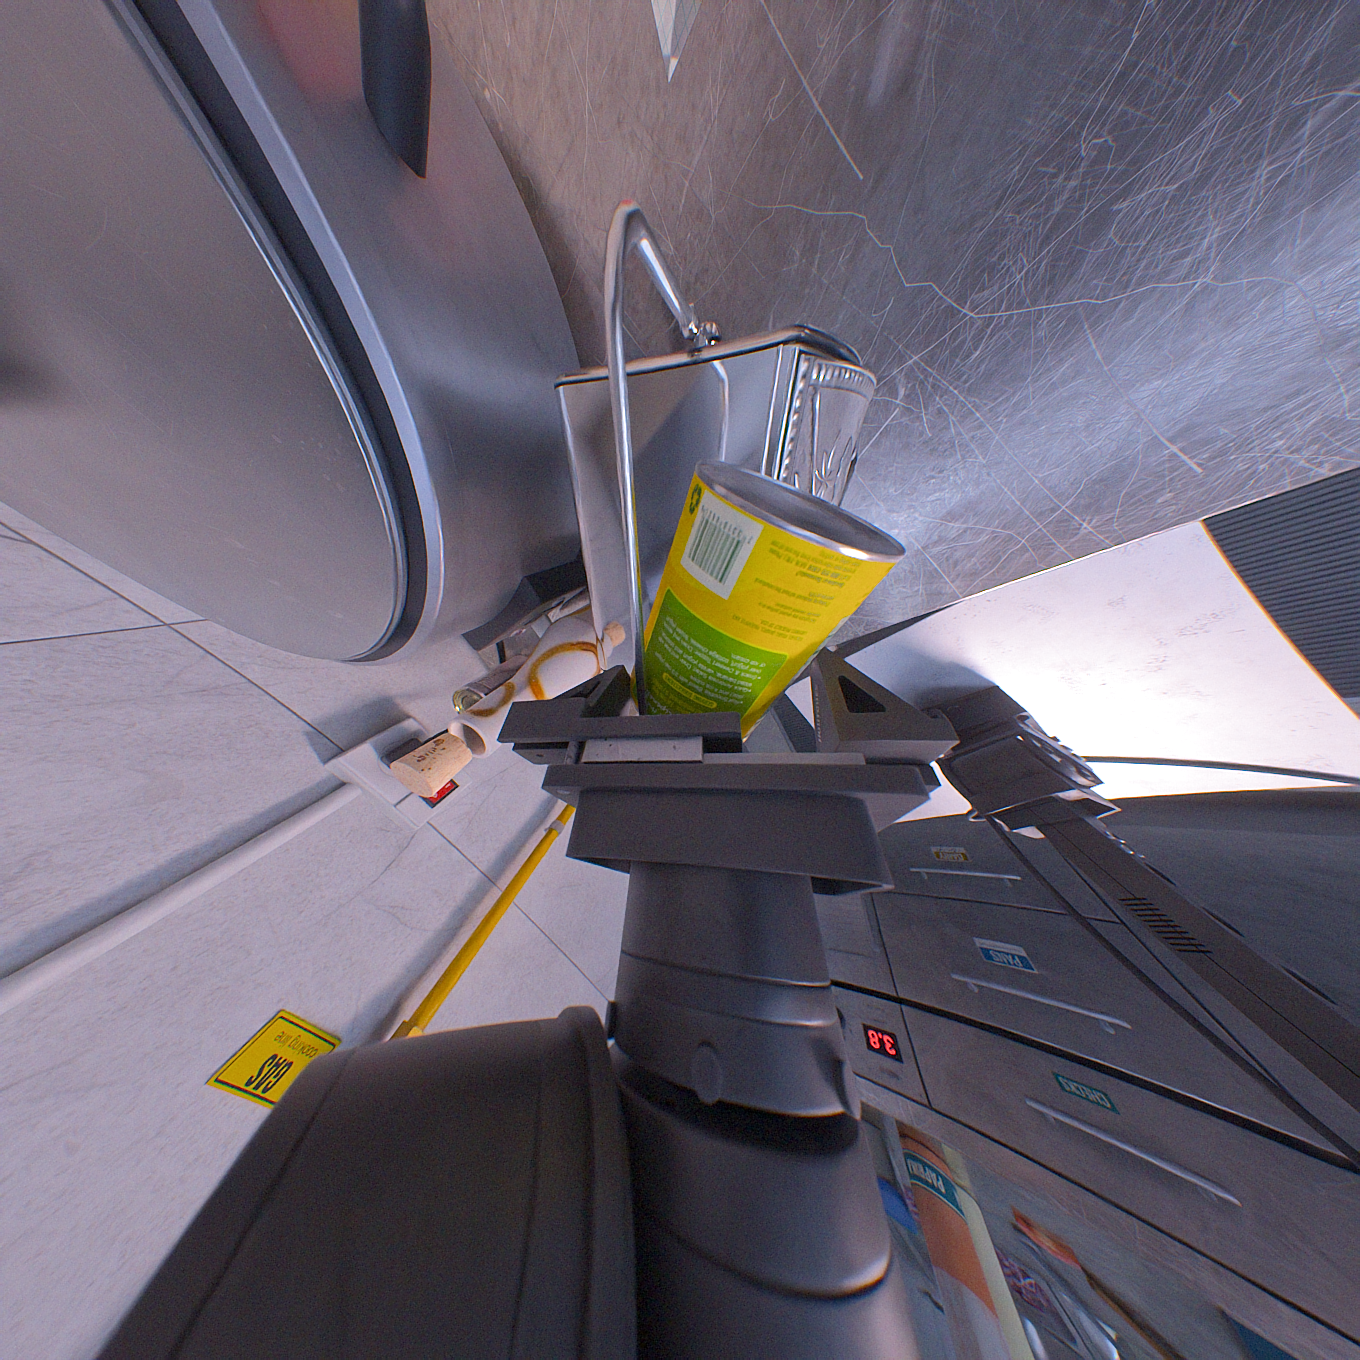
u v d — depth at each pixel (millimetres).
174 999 333
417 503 176
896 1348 59
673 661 127
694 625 113
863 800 82
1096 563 399
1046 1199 742
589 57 234
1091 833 338
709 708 132
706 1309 56
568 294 277
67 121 130
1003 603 436
